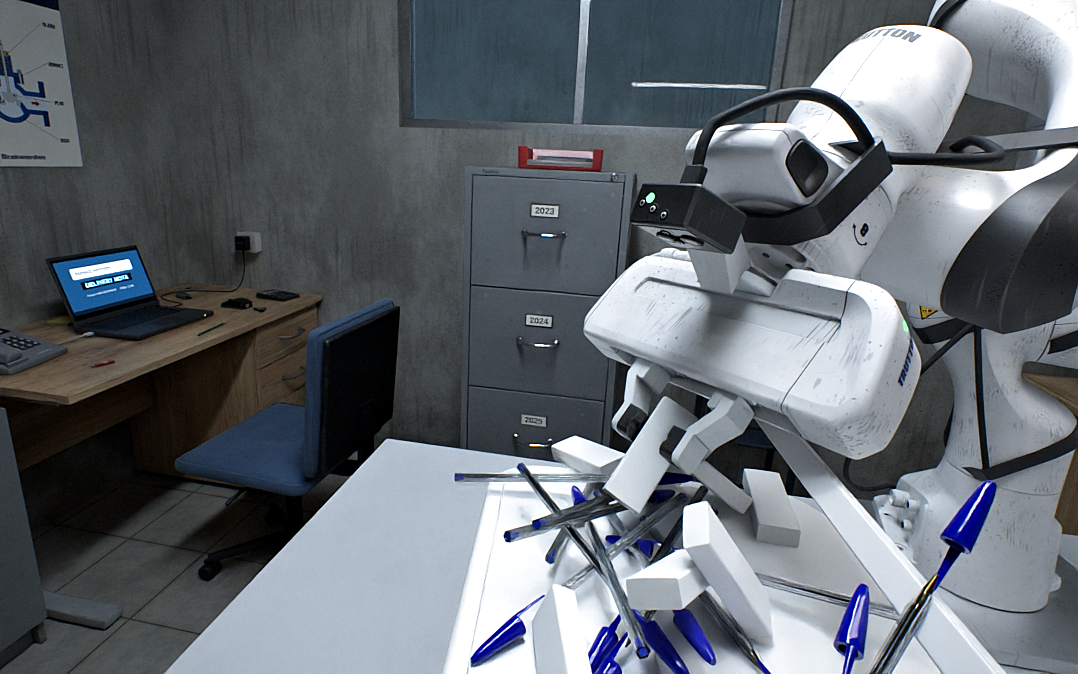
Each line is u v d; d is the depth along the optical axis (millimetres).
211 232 2527
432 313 2416
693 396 2285
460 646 250
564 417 1737
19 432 1767
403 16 2178
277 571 679
